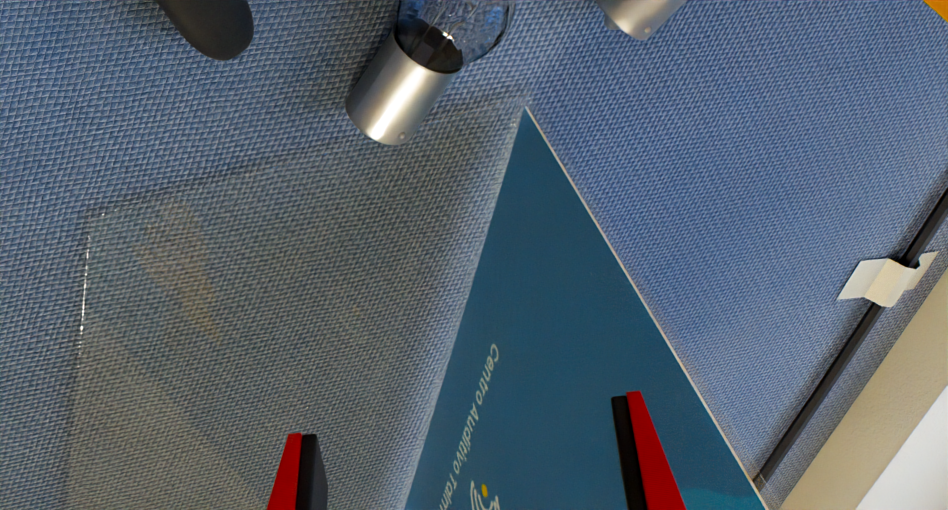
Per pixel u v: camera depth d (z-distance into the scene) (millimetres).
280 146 407
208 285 431
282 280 442
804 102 480
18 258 398
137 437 463
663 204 487
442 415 497
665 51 440
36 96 367
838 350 589
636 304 388
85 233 401
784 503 661
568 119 443
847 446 632
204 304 436
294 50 388
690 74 451
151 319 432
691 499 372
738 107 469
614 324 398
